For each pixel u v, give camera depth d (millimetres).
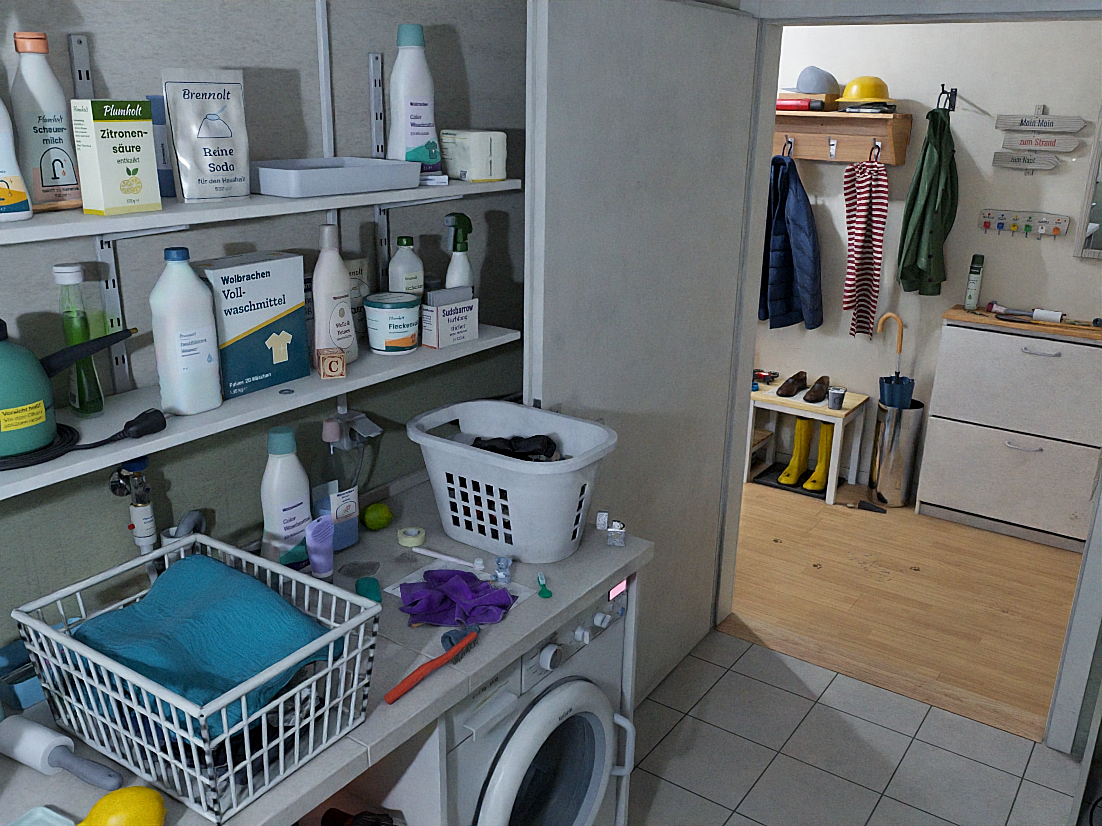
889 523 4281
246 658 1347
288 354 1673
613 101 2155
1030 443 4007
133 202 1334
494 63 2232
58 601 1378
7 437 1291
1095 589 2626
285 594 1775
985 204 4097
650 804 2551
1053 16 2371
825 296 4604
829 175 4448
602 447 1861
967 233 4168
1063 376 3870
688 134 2500
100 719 1295
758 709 2958
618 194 2253
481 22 2168
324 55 1810
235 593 1402
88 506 1611
